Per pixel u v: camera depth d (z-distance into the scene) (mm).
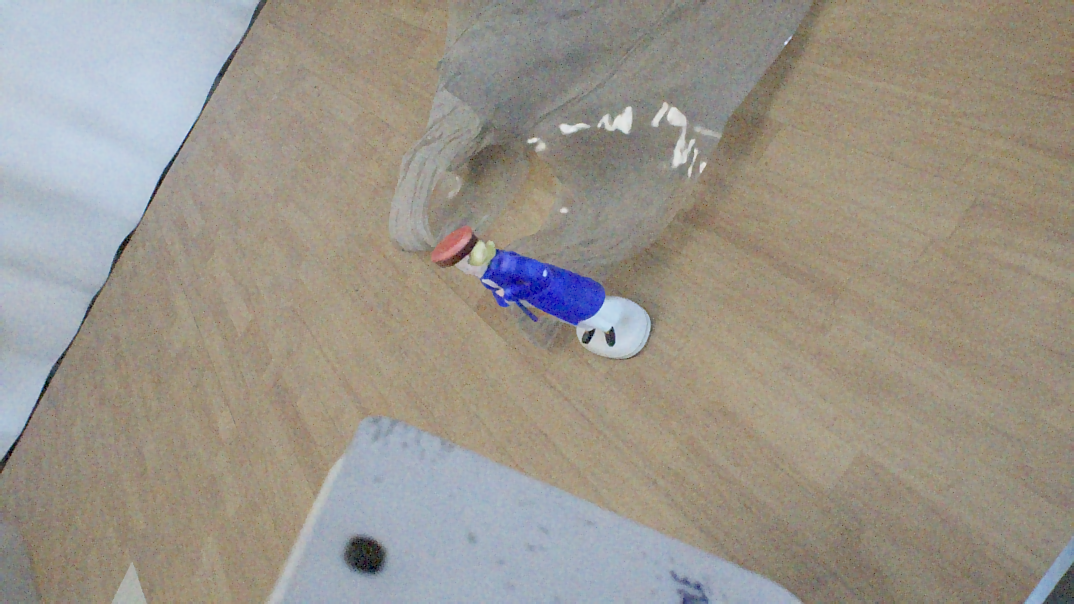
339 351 451
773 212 279
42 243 819
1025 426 199
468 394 358
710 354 275
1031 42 235
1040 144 222
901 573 207
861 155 262
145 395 645
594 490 288
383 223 471
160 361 649
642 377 292
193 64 833
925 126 250
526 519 105
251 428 492
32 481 785
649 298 304
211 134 783
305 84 649
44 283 841
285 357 495
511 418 333
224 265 626
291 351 492
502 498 108
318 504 103
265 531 436
